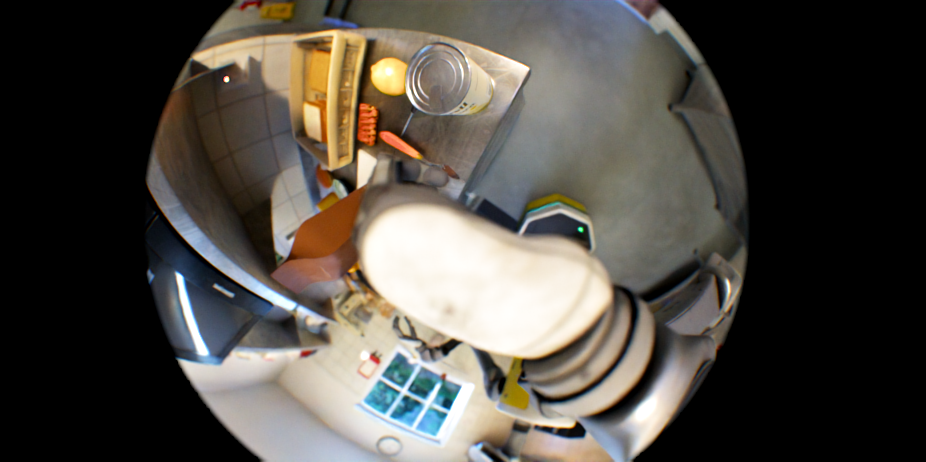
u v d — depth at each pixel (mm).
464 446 941
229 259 120
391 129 304
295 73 237
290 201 541
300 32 177
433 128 265
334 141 302
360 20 737
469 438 1042
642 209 686
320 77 237
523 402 276
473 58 171
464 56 103
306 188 594
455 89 128
